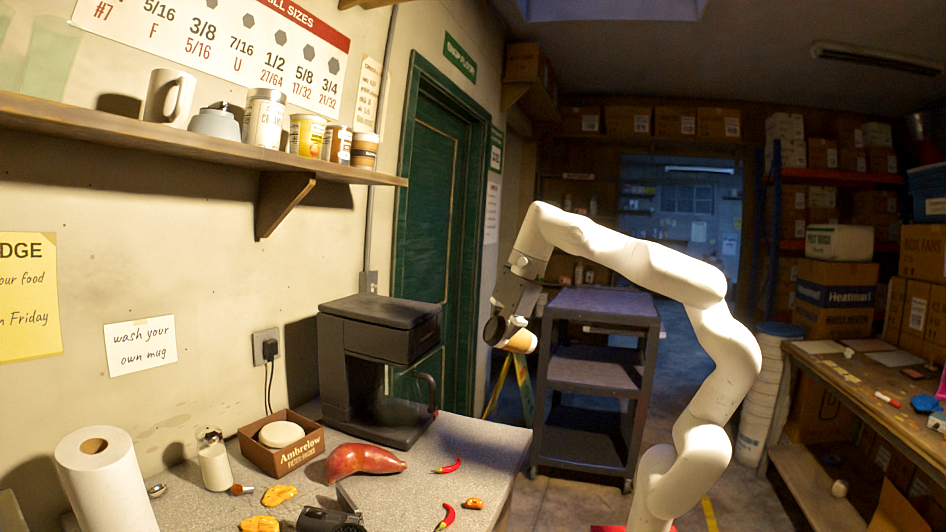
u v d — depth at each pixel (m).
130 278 0.467
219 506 0.431
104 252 0.420
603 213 3.716
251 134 0.617
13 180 0.267
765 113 3.316
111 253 0.433
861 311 1.578
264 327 0.783
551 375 1.829
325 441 0.733
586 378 1.797
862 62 1.913
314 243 0.965
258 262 0.775
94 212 0.403
